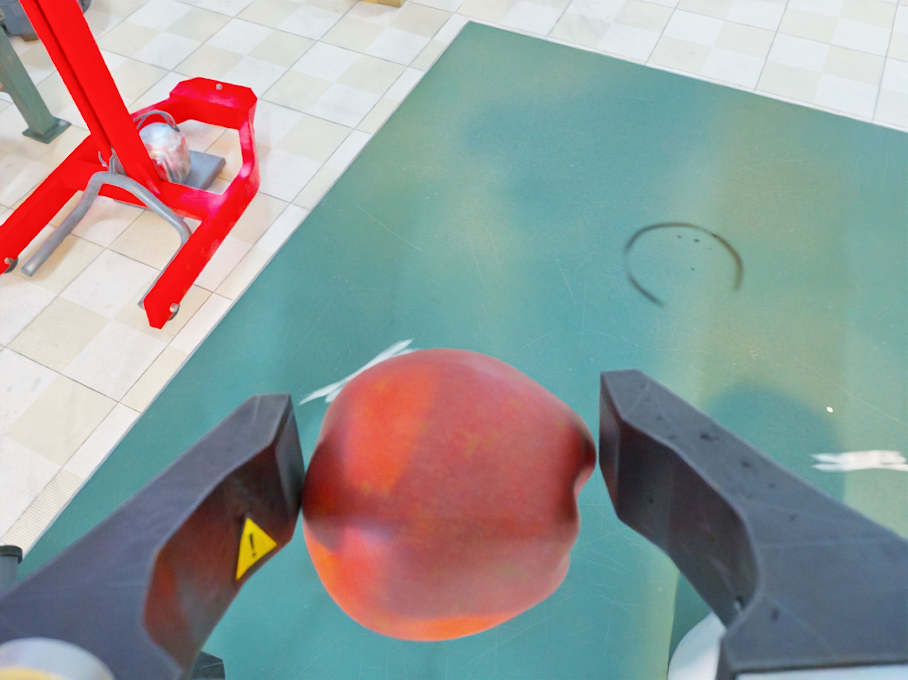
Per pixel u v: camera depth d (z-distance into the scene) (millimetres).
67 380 1394
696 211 529
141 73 1987
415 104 609
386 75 1964
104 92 1372
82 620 100
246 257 1576
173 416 434
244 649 355
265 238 1609
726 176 551
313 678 347
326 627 361
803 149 568
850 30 2057
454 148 575
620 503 146
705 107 601
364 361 455
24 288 1533
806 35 2045
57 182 1613
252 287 493
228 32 2100
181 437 425
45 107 1789
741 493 115
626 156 566
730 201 535
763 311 474
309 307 481
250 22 2130
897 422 424
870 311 472
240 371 452
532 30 2082
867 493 398
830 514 108
